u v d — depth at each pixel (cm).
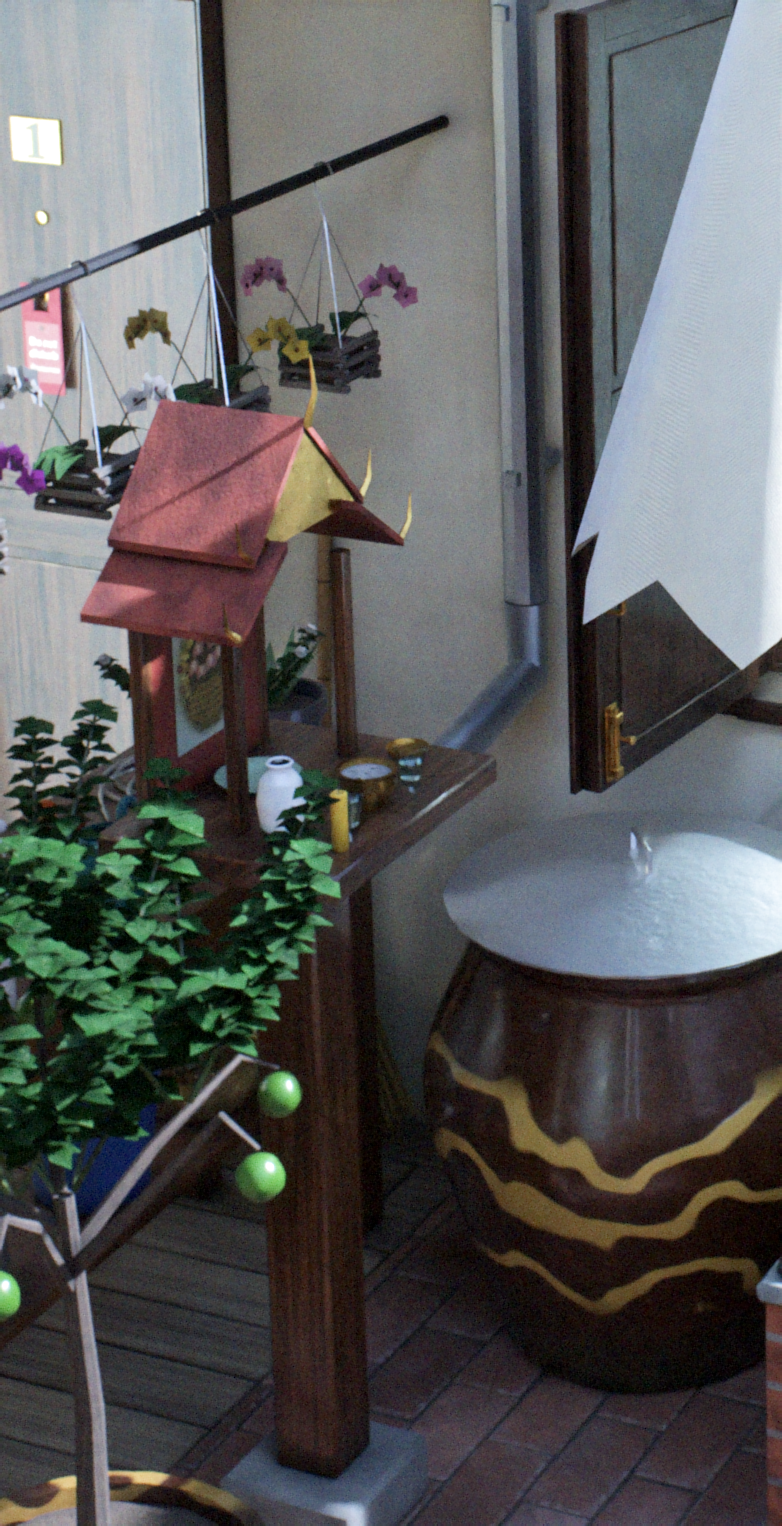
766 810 569.7
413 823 463.3
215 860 452.2
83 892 413.5
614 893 521.1
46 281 462.4
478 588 580.7
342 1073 482.1
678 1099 508.5
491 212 561.7
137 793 463.3
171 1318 552.8
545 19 549.1
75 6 602.6
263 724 488.1
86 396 622.5
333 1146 481.9
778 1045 516.6
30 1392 532.9
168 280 609.4
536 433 555.3
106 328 617.1
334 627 478.5
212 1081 425.8
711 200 428.6
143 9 597.4
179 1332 548.9
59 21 604.7
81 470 474.1
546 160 555.3
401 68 561.5
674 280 431.7
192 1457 516.8
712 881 525.7
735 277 425.8
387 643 590.6
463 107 558.8
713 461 426.3
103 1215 419.5
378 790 463.6
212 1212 585.0
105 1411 527.9
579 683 518.4
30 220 617.7
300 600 595.3
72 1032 418.5
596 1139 507.9
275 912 405.1
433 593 584.4
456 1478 511.2
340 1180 484.8
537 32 550.2
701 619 425.9
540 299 551.2
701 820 554.0
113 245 612.1
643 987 506.8
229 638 443.7
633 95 505.0
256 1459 498.6
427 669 588.7
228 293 584.1
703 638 545.3
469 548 579.4
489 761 482.6
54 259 617.8
